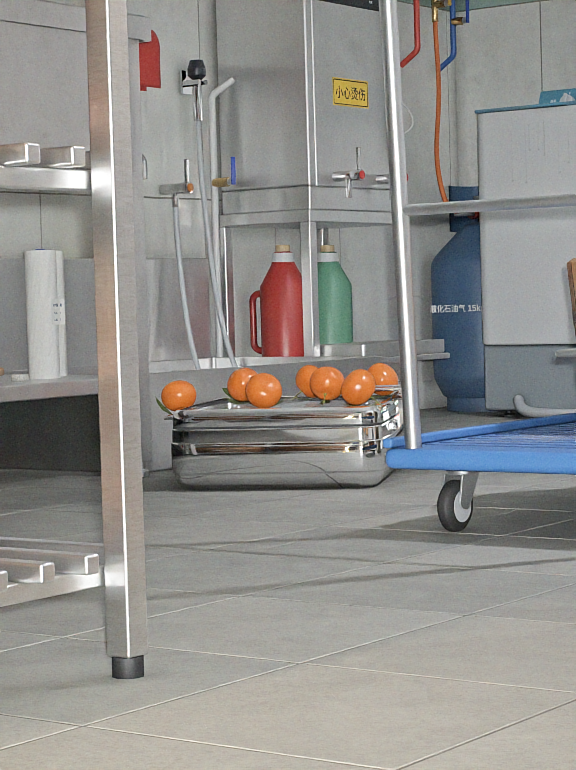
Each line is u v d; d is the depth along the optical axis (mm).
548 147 5135
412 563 2448
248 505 3201
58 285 3848
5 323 4292
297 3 4758
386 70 2681
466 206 2634
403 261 2700
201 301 4851
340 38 4871
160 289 4723
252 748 1462
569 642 1864
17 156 1644
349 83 4902
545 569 2360
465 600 2139
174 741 1493
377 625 1993
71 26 3585
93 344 4526
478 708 1579
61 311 3852
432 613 2058
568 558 2451
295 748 1458
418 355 4907
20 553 1745
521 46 5747
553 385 5174
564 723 1515
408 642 1890
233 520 2989
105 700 1656
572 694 1623
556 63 5681
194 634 1972
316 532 2803
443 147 5829
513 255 5215
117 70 1727
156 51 4597
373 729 1514
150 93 4730
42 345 3754
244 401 3683
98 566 1711
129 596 1741
